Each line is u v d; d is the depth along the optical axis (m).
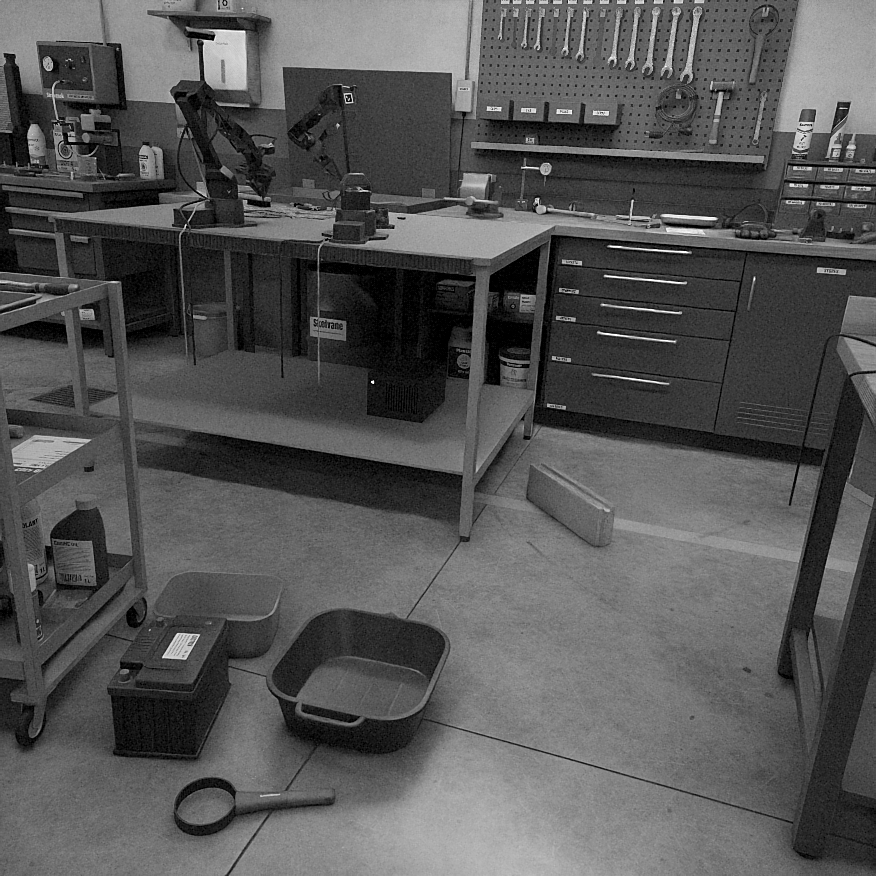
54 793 1.605
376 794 1.635
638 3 3.656
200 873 1.451
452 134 4.126
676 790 1.695
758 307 3.292
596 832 1.576
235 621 1.968
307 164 4.359
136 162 4.736
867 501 3.115
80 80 4.478
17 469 1.745
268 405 3.138
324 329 4.129
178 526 2.663
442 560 2.536
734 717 1.913
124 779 1.644
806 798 1.508
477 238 2.761
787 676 2.061
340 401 3.229
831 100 3.569
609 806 1.639
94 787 1.622
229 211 2.696
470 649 2.106
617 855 1.530
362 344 4.177
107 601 2.017
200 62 3.312
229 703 1.868
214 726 1.796
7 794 1.599
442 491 3.025
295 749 1.741
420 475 3.157
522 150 3.900
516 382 3.887
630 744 1.808
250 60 4.238
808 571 1.956
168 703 1.652
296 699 1.707
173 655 1.711
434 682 1.781
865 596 1.357
